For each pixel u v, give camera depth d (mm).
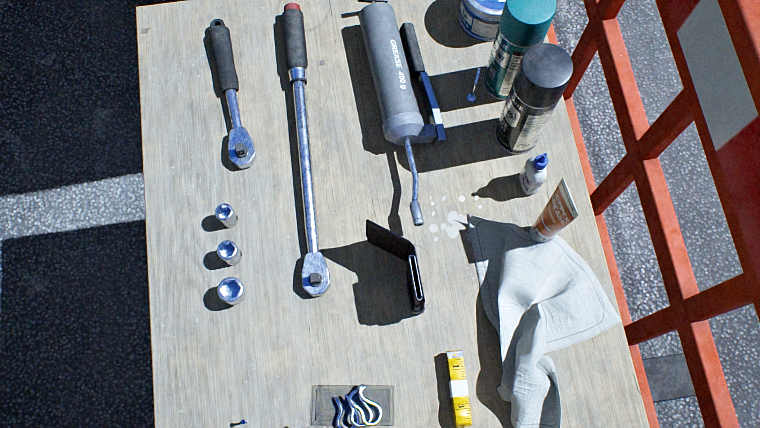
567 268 944
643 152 1315
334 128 1012
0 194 1910
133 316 1805
